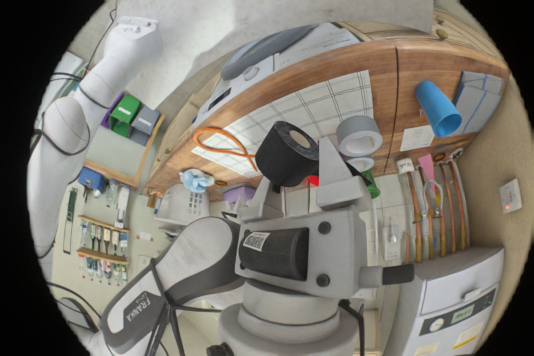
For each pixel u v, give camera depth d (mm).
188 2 84
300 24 186
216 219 149
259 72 313
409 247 450
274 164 103
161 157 803
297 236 62
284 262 58
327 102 260
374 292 441
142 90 276
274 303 52
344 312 72
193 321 1007
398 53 119
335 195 71
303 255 61
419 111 219
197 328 946
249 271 85
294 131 113
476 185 221
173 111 1202
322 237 63
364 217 610
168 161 497
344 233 57
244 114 300
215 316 907
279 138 94
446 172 412
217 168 576
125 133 965
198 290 92
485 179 161
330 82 212
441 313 119
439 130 162
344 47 160
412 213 487
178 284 87
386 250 455
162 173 616
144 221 1184
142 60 142
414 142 332
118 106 667
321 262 58
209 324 879
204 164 538
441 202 299
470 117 130
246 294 64
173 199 714
